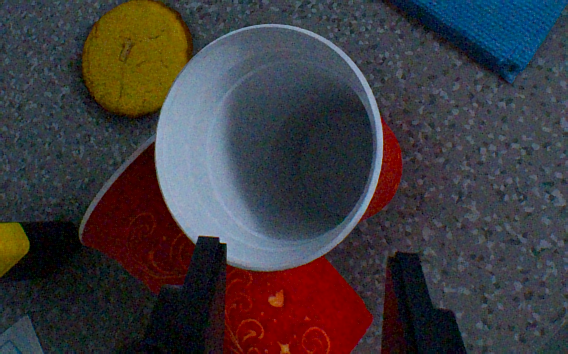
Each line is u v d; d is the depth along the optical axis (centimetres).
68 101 39.8
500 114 31.2
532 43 31.2
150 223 28.4
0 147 40.8
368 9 34.6
